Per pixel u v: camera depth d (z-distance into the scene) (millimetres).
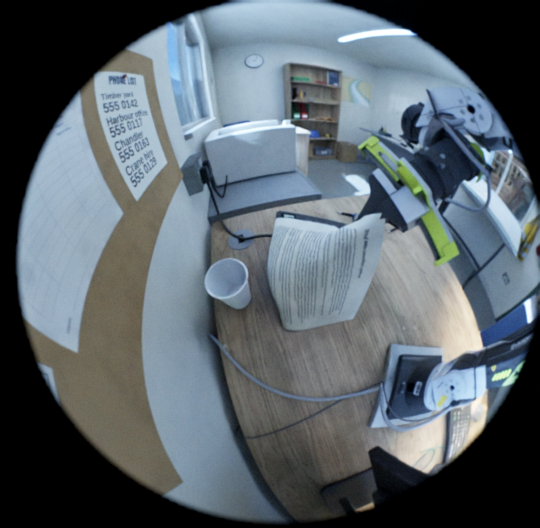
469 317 233
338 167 2344
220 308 327
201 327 291
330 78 1220
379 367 234
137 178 134
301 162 1302
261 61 976
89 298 56
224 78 1129
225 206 561
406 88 845
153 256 189
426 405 101
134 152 116
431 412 116
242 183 658
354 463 99
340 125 2190
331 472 93
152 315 154
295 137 549
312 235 228
